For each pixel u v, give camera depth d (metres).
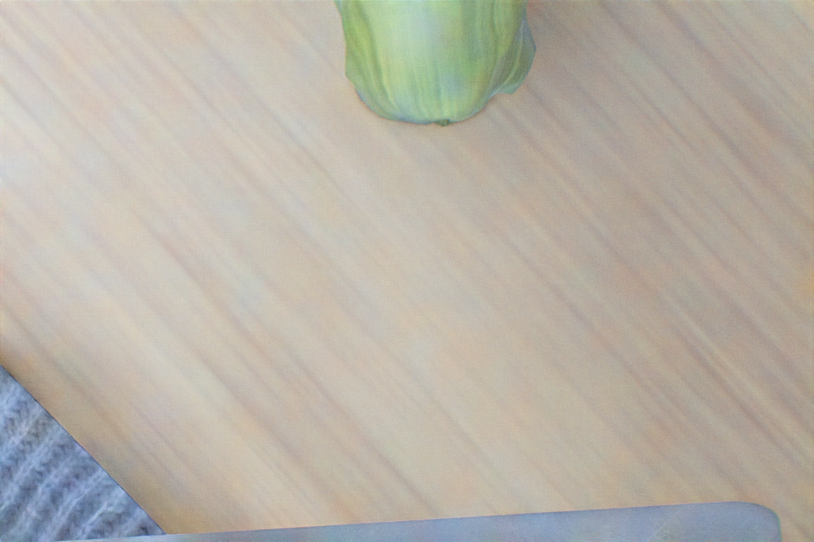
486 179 0.171
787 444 0.169
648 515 0.083
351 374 0.174
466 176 0.172
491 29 0.156
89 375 0.177
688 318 0.170
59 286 0.177
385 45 0.157
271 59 0.173
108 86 0.175
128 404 0.176
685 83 0.169
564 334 0.171
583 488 0.172
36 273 0.177
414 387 0.173
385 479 0.174
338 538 0.086
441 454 0.173
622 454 0.171
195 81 0.174
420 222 0.172
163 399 0.176
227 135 0.174
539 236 0.171
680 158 0.169
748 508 0.082
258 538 0.086
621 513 0.083
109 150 0.176
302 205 0.174
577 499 0.172
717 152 0.169
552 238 0.171
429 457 0.173
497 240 0.172
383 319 0.173
